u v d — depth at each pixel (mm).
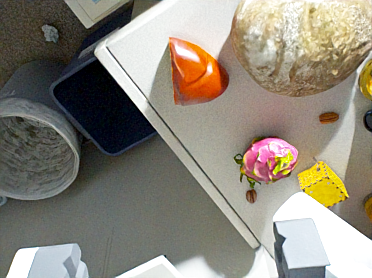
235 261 897
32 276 109
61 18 1549
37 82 1469
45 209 1542
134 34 632
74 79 1435
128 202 1277
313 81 614
